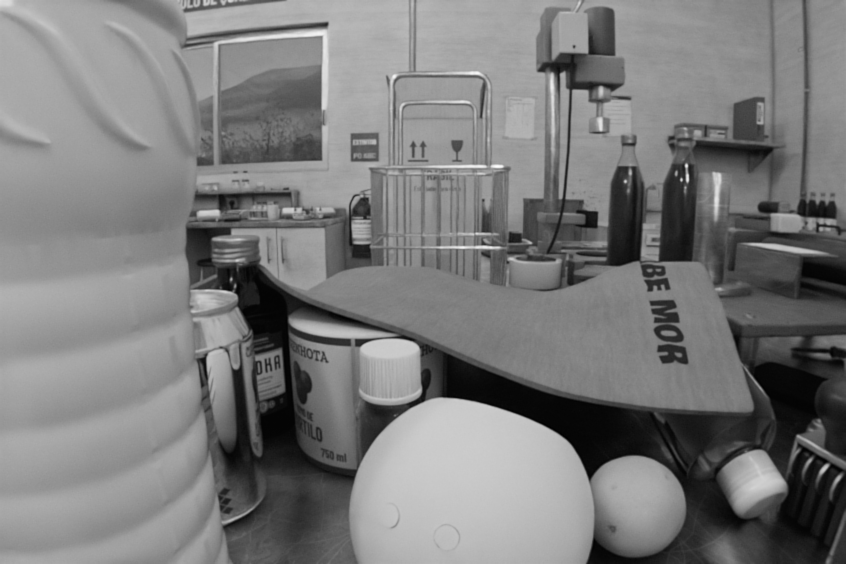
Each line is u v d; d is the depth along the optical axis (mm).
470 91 788
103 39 81
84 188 81
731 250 563
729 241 2406
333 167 3334
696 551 191
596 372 241
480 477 143
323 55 3284
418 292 344
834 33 2356
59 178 77
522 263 801
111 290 91
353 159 3314
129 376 96
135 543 97
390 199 3353
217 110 3391
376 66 3195
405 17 3123
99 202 85
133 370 97
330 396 257
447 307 300
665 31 3032
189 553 113
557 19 985
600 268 810
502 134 3233
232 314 211
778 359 438
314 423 267
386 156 3302
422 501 142
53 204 78
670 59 3066
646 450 286
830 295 408
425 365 270
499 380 348
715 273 432
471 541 133
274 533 212
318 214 3042
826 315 330
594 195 3270
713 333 250
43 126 74
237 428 208
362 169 3326
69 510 86
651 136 3172
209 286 318
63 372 84
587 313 292
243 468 212
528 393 384
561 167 3250
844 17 2251
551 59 1068
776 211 583
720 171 3182
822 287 450
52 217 78
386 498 149
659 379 232
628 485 187
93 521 90
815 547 179
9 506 80
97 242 88
